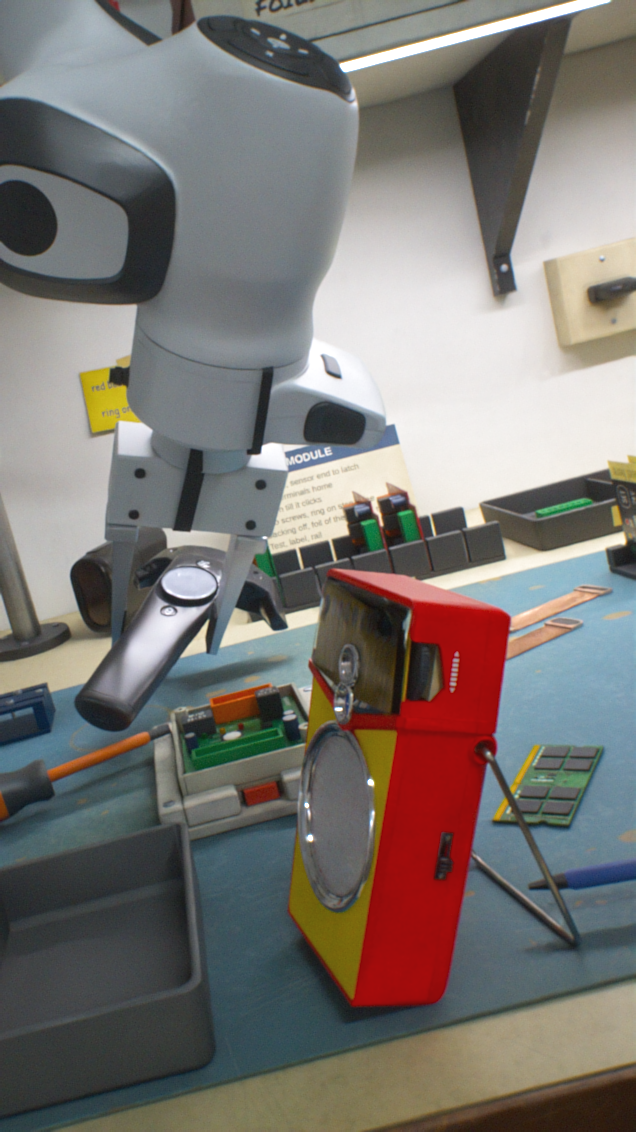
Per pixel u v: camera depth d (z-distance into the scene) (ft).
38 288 1.491
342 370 1.689
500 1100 0.919
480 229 3.166
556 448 3.312
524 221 3.185
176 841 1.380
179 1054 1.033
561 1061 0.943
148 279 1.443
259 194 1.355
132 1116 1.013
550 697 1.711
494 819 1.361
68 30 1.658
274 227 1.382
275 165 1.335
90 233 1.399
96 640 2.877
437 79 2.952
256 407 1.570
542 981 1.043
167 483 1.747
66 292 1.482
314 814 1.184
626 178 3.177
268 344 1.510
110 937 1.304
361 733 1.070
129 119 1.363
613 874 1.110
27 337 3.175
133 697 1.826
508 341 3.246
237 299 1.454
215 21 1.351
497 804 1.409
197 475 1.703
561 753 1.487
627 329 3.161
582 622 2.003
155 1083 1.041
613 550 2.255
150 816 1.647
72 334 3.180
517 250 3.199
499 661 1.002
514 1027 0.999
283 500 3.085
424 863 1.017
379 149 3.128
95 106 1.372
